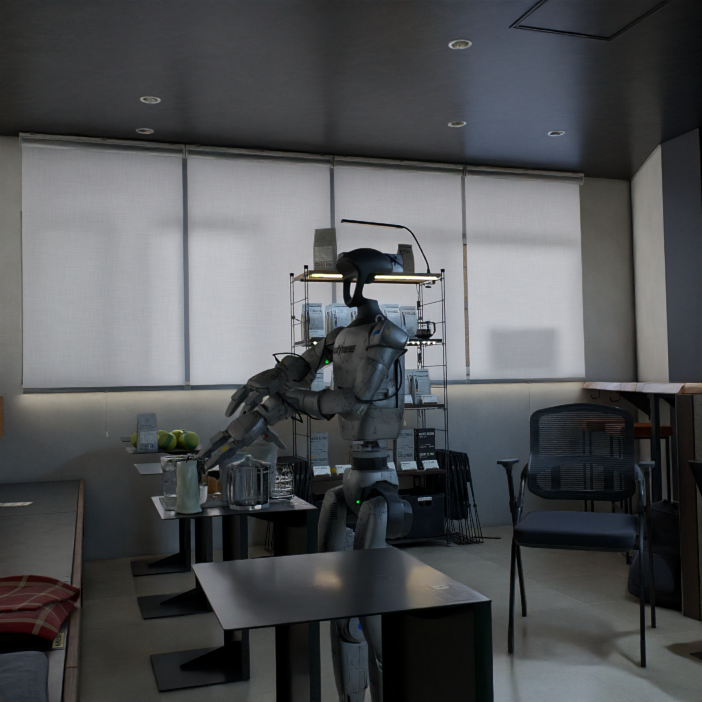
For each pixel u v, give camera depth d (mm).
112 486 4593
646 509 2948
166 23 3133
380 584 1119
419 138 4687
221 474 1915
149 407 4675
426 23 3178
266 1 2968
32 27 3144
